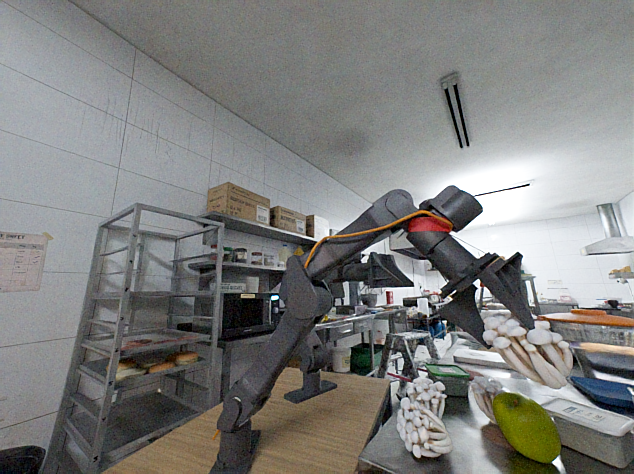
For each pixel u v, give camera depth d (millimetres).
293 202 3152
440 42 1872
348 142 3085
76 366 1364
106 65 1723
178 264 1903
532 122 2791
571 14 1756
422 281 7833
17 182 1330
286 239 2790
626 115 2773
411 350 2639
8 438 1213
